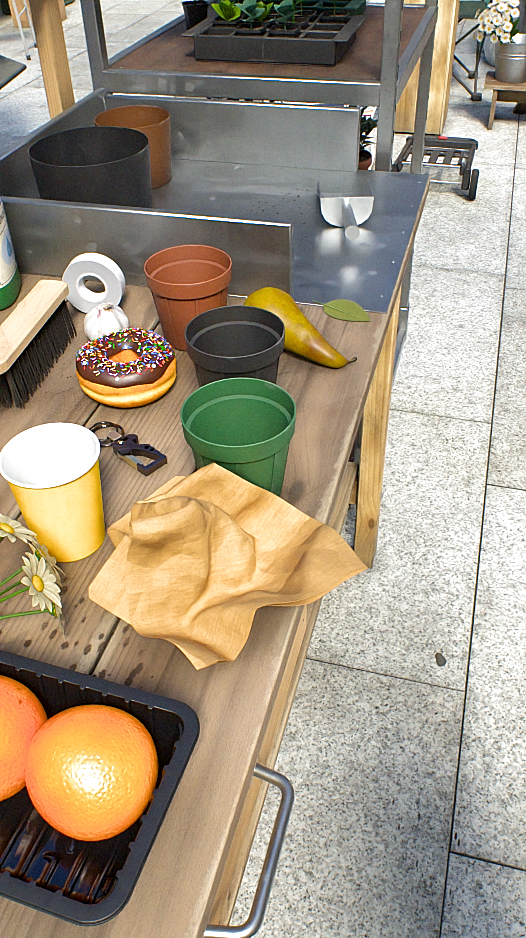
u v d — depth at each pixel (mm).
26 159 1128
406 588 1727
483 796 1363
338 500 1566
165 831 475
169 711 478
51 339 865
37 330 821
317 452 745
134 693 487
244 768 505
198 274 902
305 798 1371
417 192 1214
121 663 569
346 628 1649
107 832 439
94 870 457
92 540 643
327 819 1341
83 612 606
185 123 1308
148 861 462
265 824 1338
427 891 1246
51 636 588
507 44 3779
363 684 1544
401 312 2186
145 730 468
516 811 1340
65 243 995
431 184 3479
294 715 1496
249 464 630
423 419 2186
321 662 1586
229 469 634
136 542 549
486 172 3576
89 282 1019
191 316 847
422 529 1863
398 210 1163
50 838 472
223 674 560
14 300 979
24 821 479
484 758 1417
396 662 1581
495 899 1233
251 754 514
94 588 588
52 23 1207
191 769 506
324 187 1238
